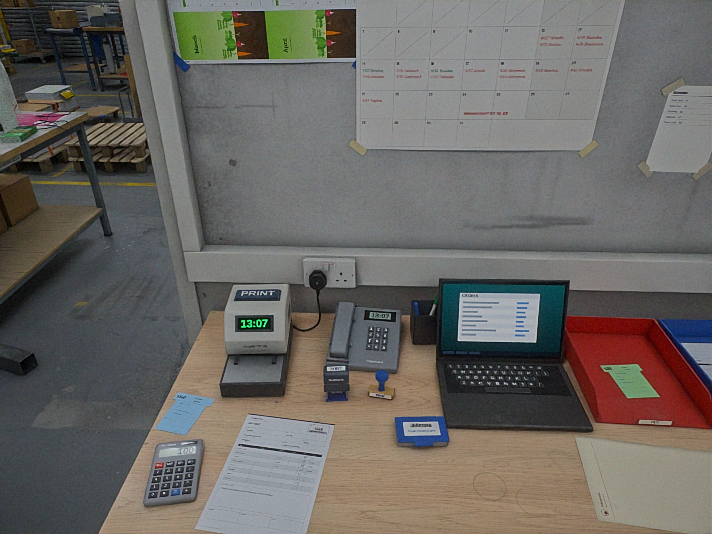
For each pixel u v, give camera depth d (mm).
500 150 1358
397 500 1049
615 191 1397
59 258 3472
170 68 1263
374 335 1437
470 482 1085
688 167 1353
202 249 1511
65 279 3239
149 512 1031
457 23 1214
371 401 1285
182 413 1254
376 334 1435
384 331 1441
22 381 2448
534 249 1493
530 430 1204
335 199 1448
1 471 2017
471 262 1468
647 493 1063
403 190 1425
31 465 2038
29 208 3533
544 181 1393
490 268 1474
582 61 1242
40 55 10142
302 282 1529
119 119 6609
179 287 1606
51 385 2422
